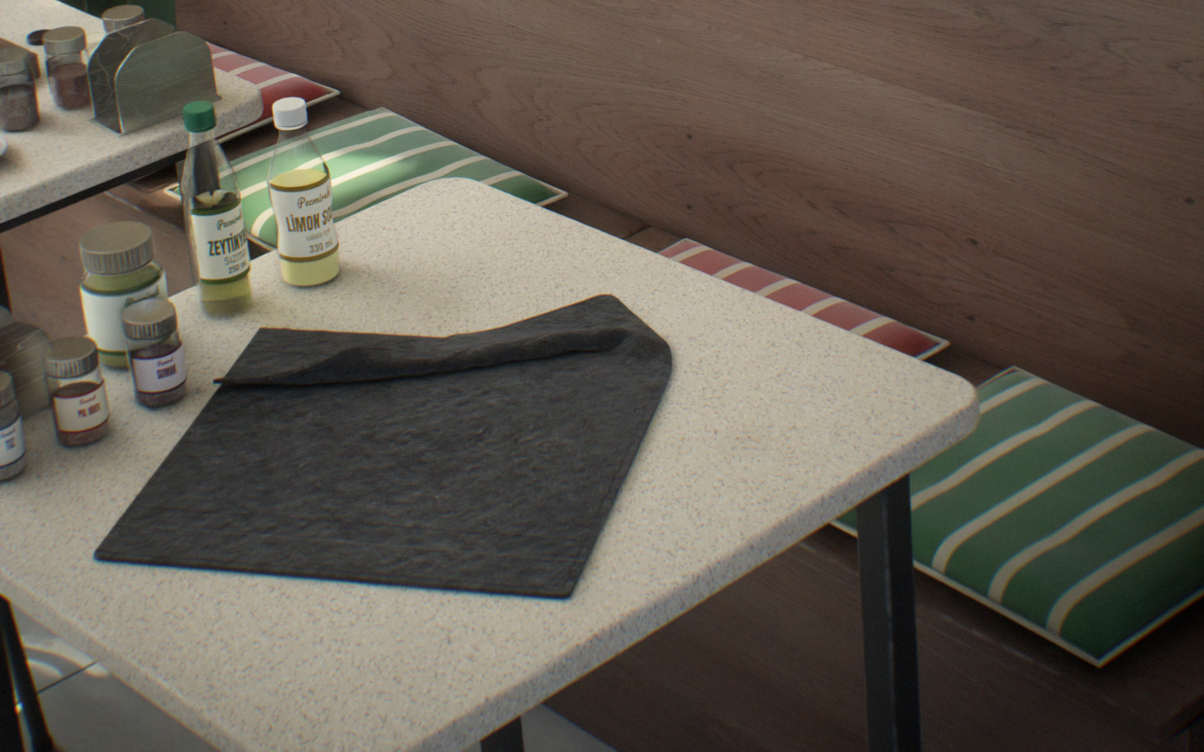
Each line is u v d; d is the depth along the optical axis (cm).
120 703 316.0
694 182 320.0
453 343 232.3
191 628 197.8
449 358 229.1
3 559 208.8
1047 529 249.5
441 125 356.6
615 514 207.4
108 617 200.1
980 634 243.0
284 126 243.5
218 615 199.1
